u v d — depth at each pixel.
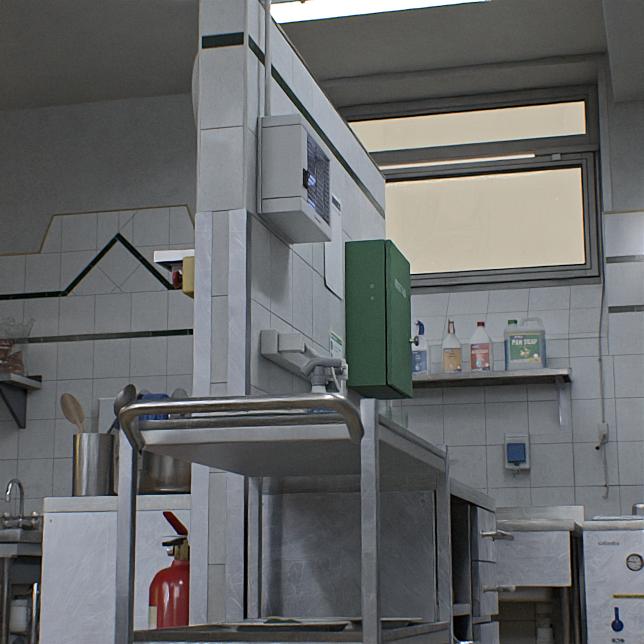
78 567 3.541
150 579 3.487
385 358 3.939
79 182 7.090
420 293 6.818
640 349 6.203
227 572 2.921
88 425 6.809
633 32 5.645
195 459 2.458
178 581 3.088
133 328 6.848
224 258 3.063
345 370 3.534
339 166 4.024
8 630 5.996
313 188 3.428
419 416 6.398
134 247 6.933
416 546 2.833
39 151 7.184
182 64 6.644
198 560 2.942
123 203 7.004
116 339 6.860
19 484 6.655
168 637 2.143
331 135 3.944
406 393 4.126
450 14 6.078
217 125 3.130
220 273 3.059
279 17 5.892
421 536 2.834
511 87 6.859
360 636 2.068
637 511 6.071
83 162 7.106
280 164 3.159
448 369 6.230
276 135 3.176
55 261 7.029
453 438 6.338
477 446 6.304
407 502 2.855
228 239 3.070
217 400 2.083
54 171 7.139
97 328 6.898
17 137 7.233
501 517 6.175
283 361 3.213
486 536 3.402
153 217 6.937
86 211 7.048
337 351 3.870
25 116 7.245
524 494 6.209
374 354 3.949
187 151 6.969
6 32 6.258
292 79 3.540
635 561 5.357
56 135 7.176
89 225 7.019
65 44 6.397
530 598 5.512
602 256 6.619
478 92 6.926
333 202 3.918
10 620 6.331
